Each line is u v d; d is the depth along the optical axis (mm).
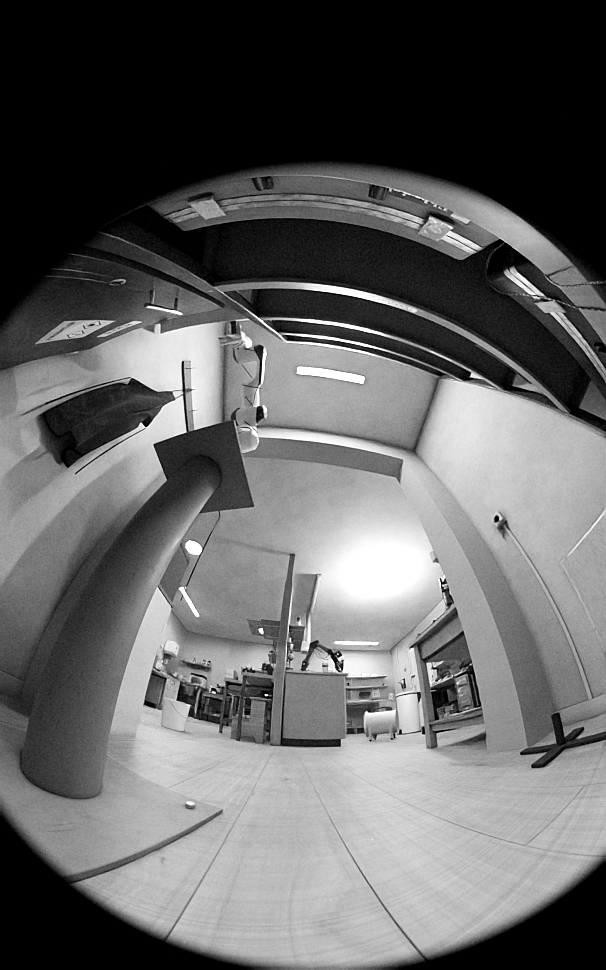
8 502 179
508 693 542
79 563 535
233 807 266
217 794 315
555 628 552
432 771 507
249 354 775
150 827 99
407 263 142
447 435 1402
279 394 1606
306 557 3294
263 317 412
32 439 202
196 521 2728
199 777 399
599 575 345
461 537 1055
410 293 204
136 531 358
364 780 542
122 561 310
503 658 619
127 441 677
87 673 184
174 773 362
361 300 381
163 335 537
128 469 749
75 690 155
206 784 361
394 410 1704
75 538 501
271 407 1702
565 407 277
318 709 2020
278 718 1798
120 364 414
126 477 751
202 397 1217
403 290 201
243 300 286
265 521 2781
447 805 234
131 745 440
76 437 327
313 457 1759
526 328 177
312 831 208
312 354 1316
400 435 1902
